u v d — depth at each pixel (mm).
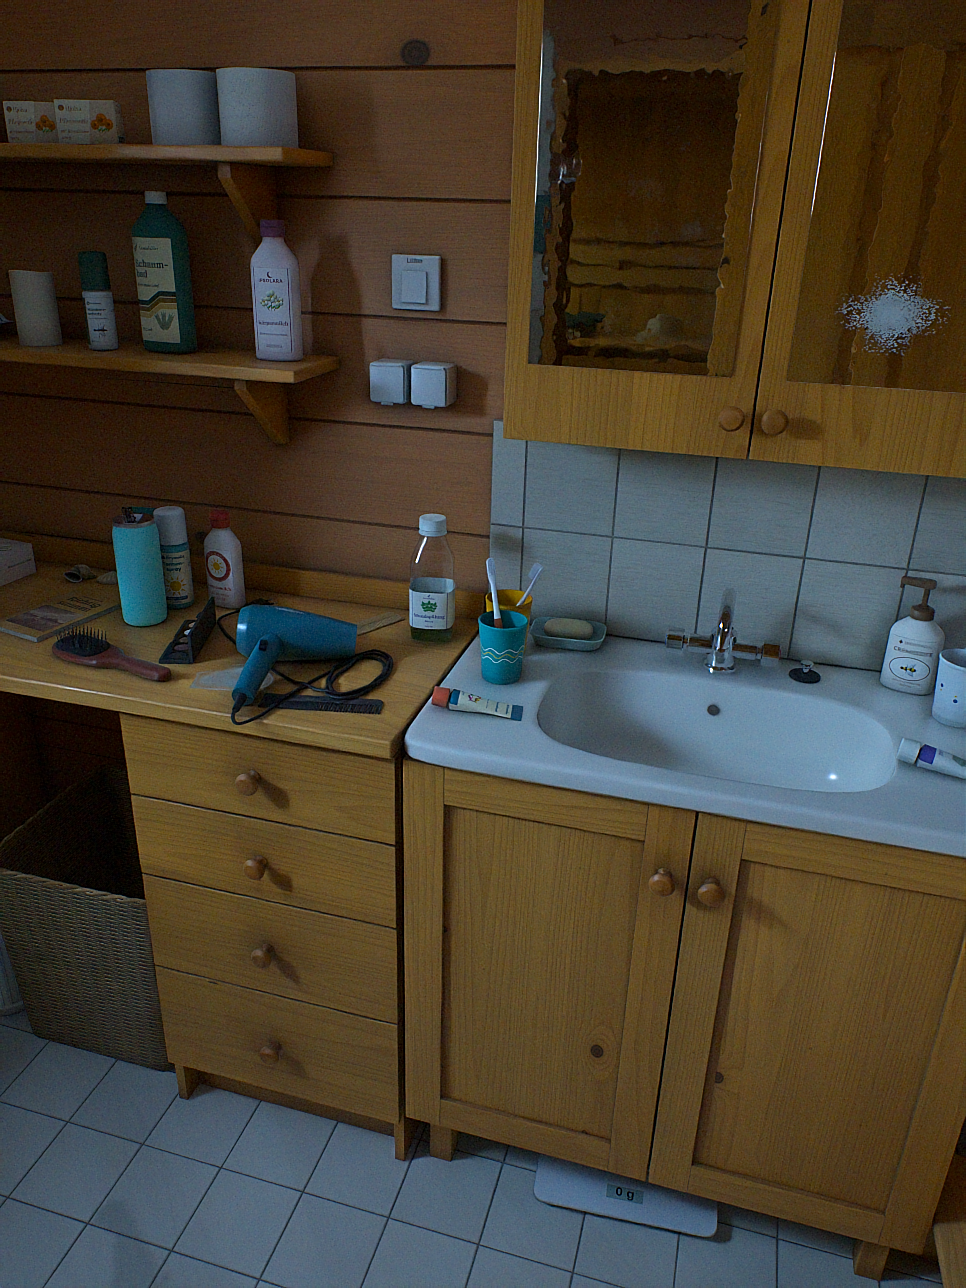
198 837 1506
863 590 1515
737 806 1212
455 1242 1563
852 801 1211
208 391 1709
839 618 1542
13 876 1722
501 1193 1643
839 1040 1329
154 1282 1494
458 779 1329
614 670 1543
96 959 1758
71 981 1807
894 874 1202
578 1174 1652
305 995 1575
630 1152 1508
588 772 1259
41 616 1658
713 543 1552
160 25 1493
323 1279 1505
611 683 1547
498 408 1576
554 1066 1494
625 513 1574
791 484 1484
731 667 1543
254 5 1445
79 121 1475
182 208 1595
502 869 1377
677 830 1264
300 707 1394
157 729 1445
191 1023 1681
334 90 1459
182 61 1505
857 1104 1362
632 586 1618
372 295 1562
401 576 1743
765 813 1205
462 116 1424
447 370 1529
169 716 1408
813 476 1471
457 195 1468
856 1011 1303
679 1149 1477
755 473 1493
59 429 1825
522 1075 1521
